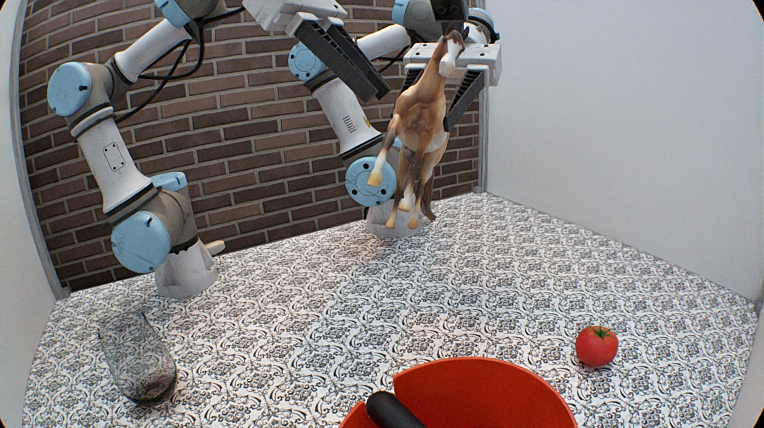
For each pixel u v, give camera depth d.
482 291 0.556
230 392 0.370
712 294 0.435
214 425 0.320
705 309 0.406
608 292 0.508
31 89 0.747
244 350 0.444
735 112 0.370
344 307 0.538
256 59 1.181
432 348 0.441
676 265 0.548
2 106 0.335
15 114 0.383
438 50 0.271
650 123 0.550
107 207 0.391
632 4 0.494
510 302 0.520
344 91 0.606
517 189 0.923
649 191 0.586
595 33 0.598
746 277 0.391
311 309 0.535
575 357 0.389
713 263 0.466
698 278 0.491
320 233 0.808
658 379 0.315
